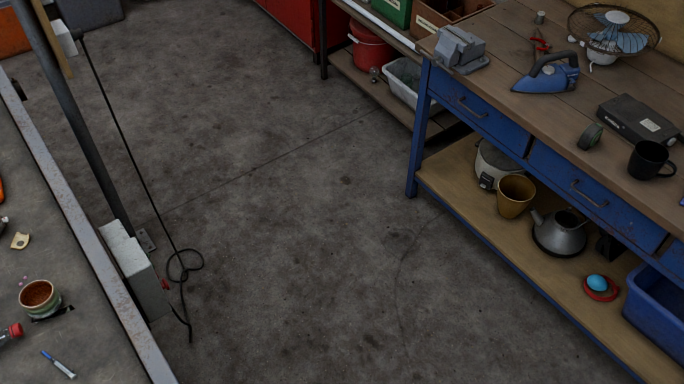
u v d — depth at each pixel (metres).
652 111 1.730
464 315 2.265
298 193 2.688
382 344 2.180
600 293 2.119
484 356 2.150
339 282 2.363
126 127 2.987
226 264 2.420
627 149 1.683
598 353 2.162
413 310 2.278
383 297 2.317
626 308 2.003
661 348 1.962
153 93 3.174
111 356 1.294
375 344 2.180
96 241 1.456
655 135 1.659
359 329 2.221
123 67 3.330
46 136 2.938
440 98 2.130
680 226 1.492
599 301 2.097
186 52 3.433
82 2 3.427
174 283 2.356
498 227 2.322
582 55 1.994
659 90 1.866
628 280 1.900
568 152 1.684
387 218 2.591
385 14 2.663
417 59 2.461
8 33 3.287
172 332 2.209
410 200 2.663
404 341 2.189
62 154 2.852
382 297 2.317
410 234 2.531
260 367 2.116
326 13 3.121
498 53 2.001
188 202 2.648
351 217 2.593
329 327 2.226
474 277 2.383
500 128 1.927
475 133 2.696
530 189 2.291
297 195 2.680
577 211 2.381
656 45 1.828
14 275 1.436
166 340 2.187
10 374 1.265
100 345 1.311
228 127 2.992
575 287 2.136
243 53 3.430
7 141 1.758
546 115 1.782
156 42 3.500
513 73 1.924
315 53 3.261
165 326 2.226
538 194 2.442
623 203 1.641
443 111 2.873
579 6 2.187
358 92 3.191
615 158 1.657
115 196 2.213
